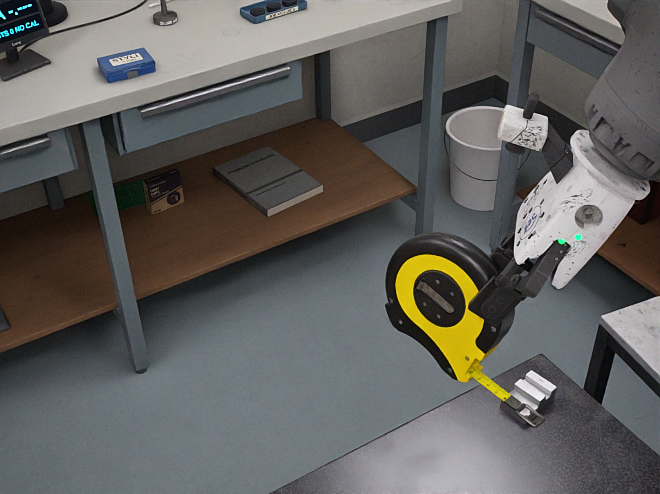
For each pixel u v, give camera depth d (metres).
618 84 0.641
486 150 2.785
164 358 2.453
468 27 3.301
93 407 2.316
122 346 2.492
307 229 2.581
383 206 3.001
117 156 2.780
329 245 2.838
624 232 2.544
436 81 2.415
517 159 2.571
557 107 3.278
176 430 2.251
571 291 2.645
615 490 1.019
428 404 2.306
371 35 2.168
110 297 2.357
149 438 2.233
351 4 2.236
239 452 2.194
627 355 1.362
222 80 2.004
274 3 2.204
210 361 2.441
